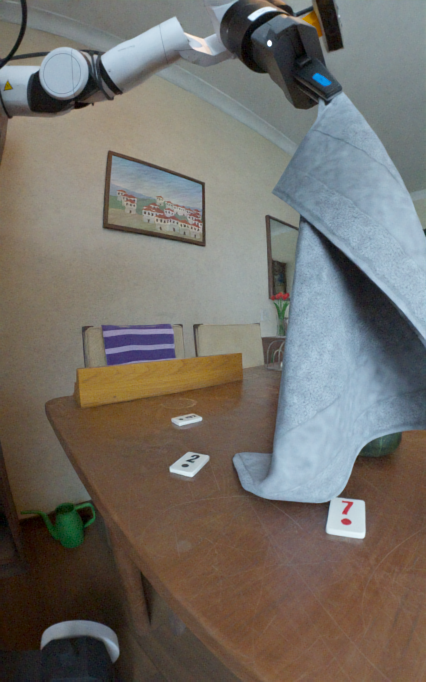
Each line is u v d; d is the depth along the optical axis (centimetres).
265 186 200.0
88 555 86.6
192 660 48.2
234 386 65.8
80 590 69.2
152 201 134.7
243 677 7.8
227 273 173.5
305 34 18.7
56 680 27.5
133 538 16.5
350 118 19.8
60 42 92.6
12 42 77.3
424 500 17.8
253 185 190.5
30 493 97.5
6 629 46.7
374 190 17.8
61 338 109.3
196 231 154.4
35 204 98.9
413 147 197.9
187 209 149.6
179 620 56.6
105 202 117.5
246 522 18.3
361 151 18.8
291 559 14.3
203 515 19.3
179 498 21.6
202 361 64.9
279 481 19.0
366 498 19.7
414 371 19.7
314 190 21.3
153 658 48.1
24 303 98.8
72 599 64.8
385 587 10.8
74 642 37.6
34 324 101.7
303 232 22.0
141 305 134.7
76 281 113.0
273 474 19.5
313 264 21.0
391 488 20.4
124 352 96.5
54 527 90.4
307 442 18.8
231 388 63.8
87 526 104.0
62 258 108.4
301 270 21.5
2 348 93.3
